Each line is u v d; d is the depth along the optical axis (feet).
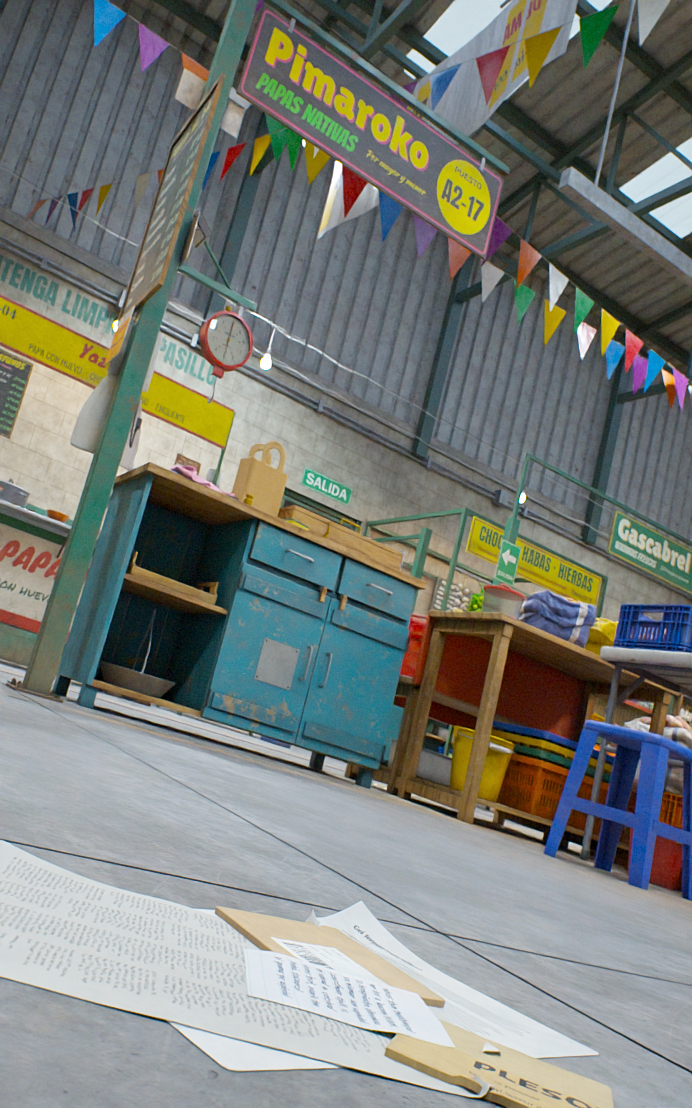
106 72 27.008
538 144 28.978
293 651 11.415
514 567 23.061
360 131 11.878
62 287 25.692
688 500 38.872
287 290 29.637
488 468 33.058
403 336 31.873
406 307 31.984
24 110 25.675
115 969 1.342
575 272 34.554
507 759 11.902
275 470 12.319
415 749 12.430
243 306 12.205
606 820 10.212
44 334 20.136
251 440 28.408
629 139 28.573
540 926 3.434
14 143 25.505
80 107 26.482
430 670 12.612
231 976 1.483
